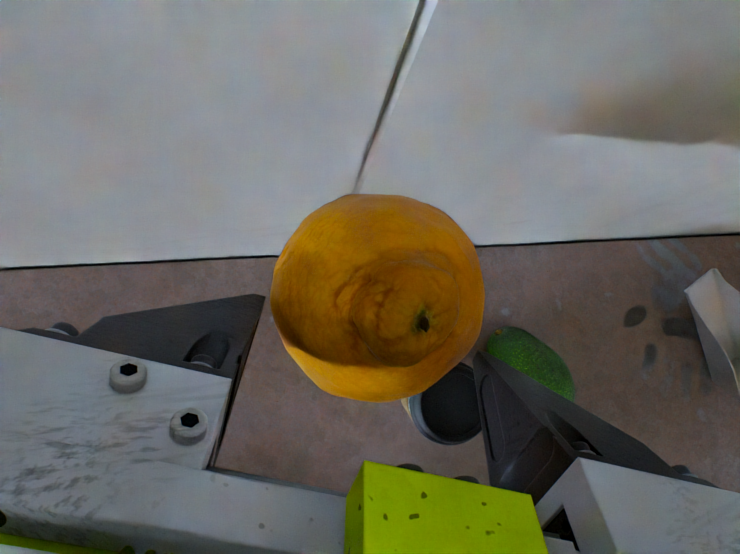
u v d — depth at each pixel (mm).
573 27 142
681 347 522
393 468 73
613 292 519
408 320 114
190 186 258
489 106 189
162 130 190
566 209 374
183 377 89
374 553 62
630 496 99
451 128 207
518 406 132
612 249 526
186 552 69
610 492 98
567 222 424
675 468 118
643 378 511
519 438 128
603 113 203
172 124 185
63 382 81
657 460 119
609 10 135
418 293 114
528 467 122
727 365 470
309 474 454
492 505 73
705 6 137
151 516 67
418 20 137
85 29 128
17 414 74
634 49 156
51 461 69
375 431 467
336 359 132
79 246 380
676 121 217
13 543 68
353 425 465
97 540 68
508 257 508
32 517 65
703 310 492
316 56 147
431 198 315
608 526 91
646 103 197
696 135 237
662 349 518
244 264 471
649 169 287
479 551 66
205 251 437
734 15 142
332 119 191
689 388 517
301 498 76
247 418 453
